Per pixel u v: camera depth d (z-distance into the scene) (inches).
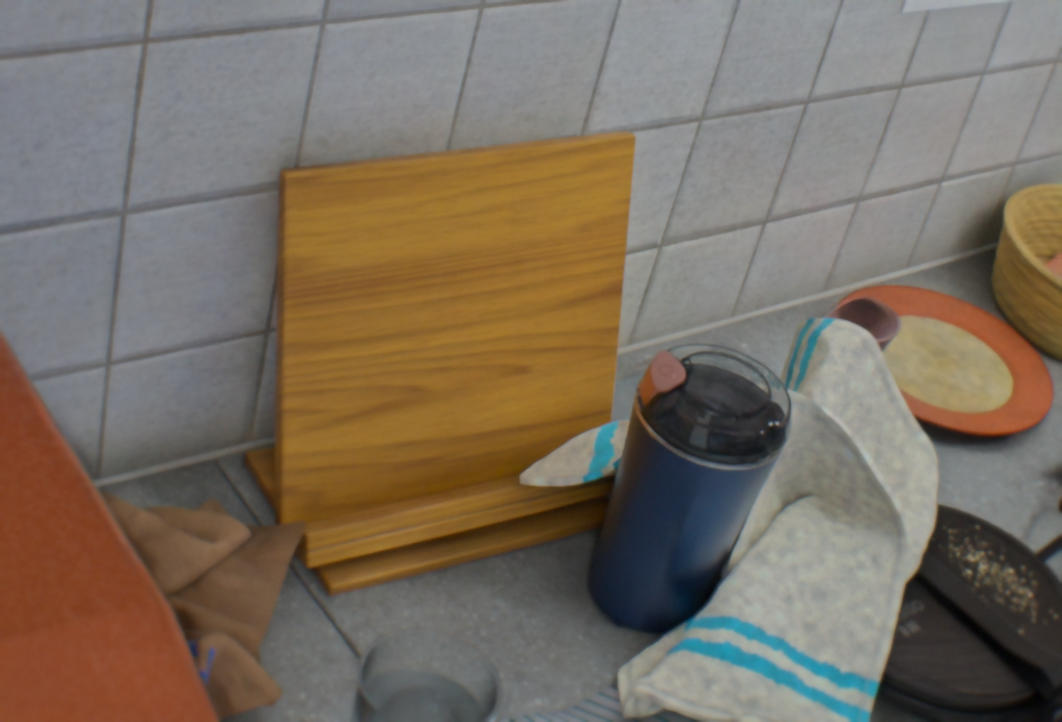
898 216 56.58
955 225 59.46
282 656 36.82
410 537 39.79
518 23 40.59
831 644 39.10
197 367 40.18
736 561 40.09
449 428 41.35
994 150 58.31
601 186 42.19
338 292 38.44
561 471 41.78
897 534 40.95
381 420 40.07
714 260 51.17
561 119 43.42
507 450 42.63
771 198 51.25
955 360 53.69
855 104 51.31
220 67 35.77
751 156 49.42
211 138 36.67
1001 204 60.83
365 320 39.07
